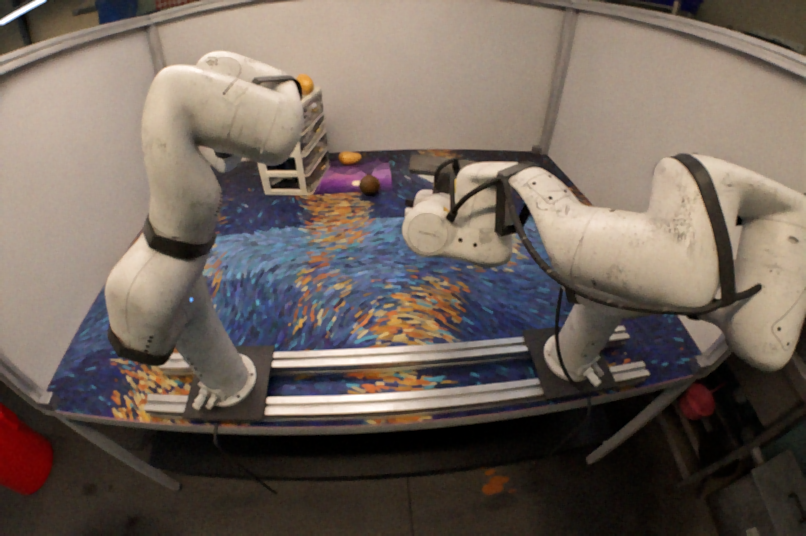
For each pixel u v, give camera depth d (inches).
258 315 33.82
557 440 45.14
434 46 49.52
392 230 44.03
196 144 12.73
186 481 47.04
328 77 51.84
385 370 29.26
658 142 34.13
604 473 48.70
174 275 14.02
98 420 24.83
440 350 29.46
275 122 13.06
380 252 40.90
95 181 34.52
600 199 48.09
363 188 48.32
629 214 11.17
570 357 25.76
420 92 55.07
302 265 39.23
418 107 56.99
